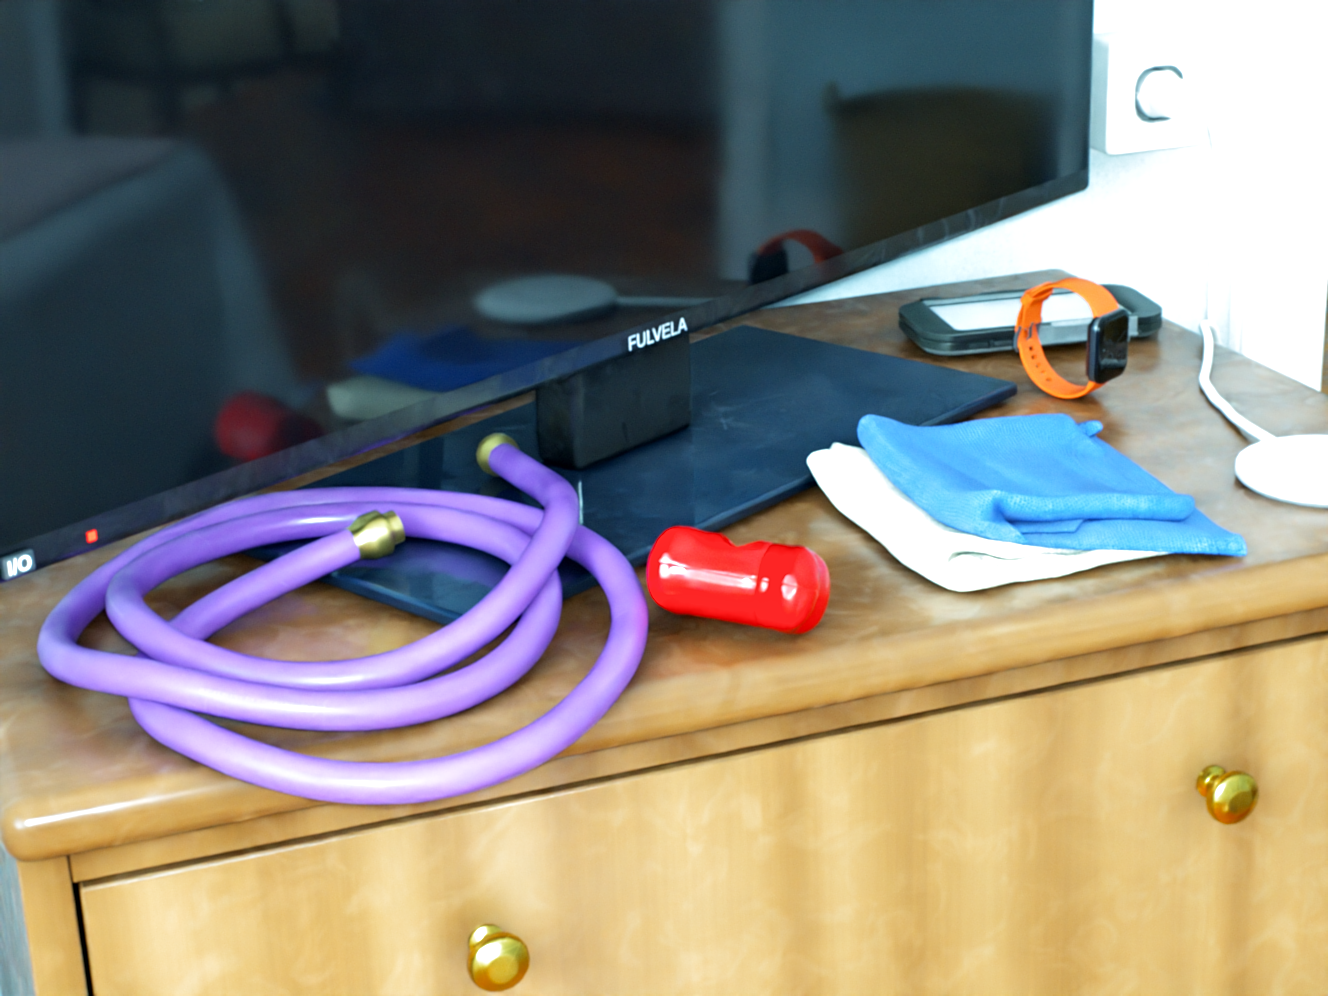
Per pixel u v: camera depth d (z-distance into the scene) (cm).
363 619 118.1
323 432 115.7
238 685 104.0
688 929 117.1
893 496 127.1
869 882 120.1
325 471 138.6
